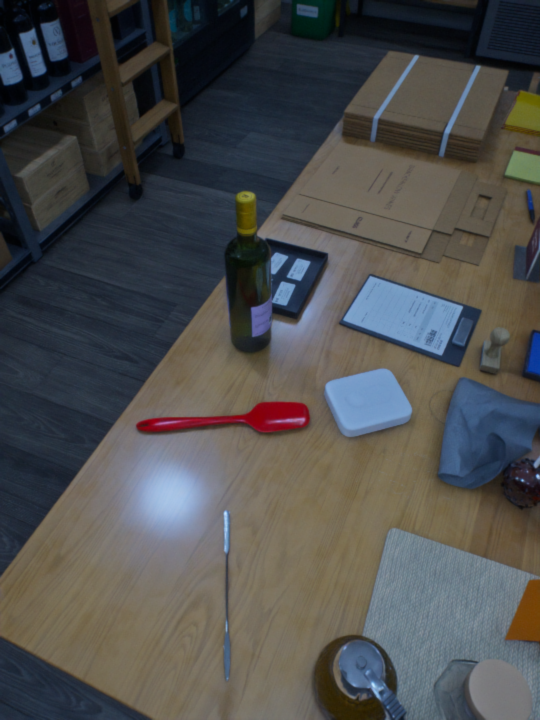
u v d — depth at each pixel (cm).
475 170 141.9
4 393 191.6
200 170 281.9
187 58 310.6
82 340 207.4
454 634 71.2
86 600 74.3
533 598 72.2
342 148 147.4
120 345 205.9
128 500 83.6
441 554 77.9
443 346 102.8
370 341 104.2
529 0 329.5
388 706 52.6
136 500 83.6
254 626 72.2
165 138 296.6
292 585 75.6
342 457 88.3
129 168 253.4
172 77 258.1
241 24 354.1
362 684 54.2
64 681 135.6
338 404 91.9
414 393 96.4
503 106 164.0
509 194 135.0
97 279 229.2
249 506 83.0
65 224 245.4
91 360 201.2
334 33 396.8
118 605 73.9
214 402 95.2
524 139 151.8
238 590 75.2
